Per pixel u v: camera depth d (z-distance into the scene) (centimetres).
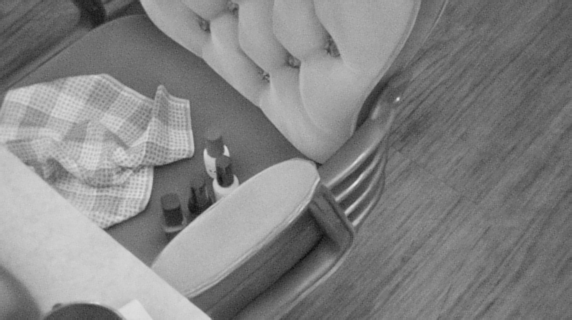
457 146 202.6
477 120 205.7
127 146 142.7
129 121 146.0
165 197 130.5
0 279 94.0
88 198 140.2
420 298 185.7
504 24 218.5
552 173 198.6
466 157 201.2
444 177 199.0
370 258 190.3
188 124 146.0
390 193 197.5
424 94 209.4
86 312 87.2
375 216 194.9
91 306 86.6
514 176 198.6
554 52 214.2
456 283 187.0
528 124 204.8
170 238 133.7
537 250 190.0
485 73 211.7
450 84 210.5
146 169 142.0
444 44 216.0
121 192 140.7
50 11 224.4
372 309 184.9
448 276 187.9
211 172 140.2
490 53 214.4
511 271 187.9
